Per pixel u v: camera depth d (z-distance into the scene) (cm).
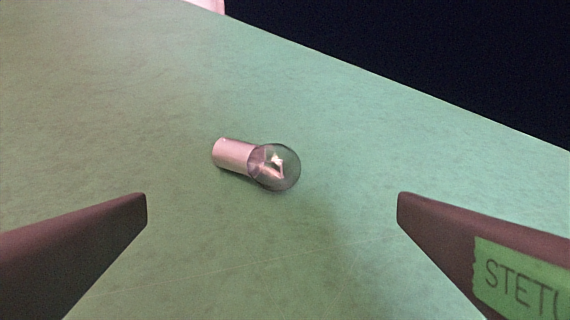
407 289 13.7
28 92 24.6
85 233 6.5
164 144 20.5
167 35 35.2
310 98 25.9
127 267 13.8
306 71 29.8
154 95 25.1
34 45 31.6
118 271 13.7
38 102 23.6
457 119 24.6
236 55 31.8
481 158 21.0
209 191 17.5
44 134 20.7
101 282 13.3
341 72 30.0
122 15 39.9
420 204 8.5
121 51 31.4
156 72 28.2
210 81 27.4
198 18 40.2
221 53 32.1
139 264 14.0
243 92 26.2
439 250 7.4
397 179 19.0
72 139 20.4
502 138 22.9
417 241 8.6
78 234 6.3
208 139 21.1
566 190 19.0
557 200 18.3
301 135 22.0
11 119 21.8
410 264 14.6
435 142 22.1
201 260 14.3
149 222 15.7
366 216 16.7
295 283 13.7
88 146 20.0
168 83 26.7
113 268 13.8
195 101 24.7
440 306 13.2
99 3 43.4
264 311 12.7
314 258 14.7
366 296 13.4
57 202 16.4
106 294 12.9
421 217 8.3
